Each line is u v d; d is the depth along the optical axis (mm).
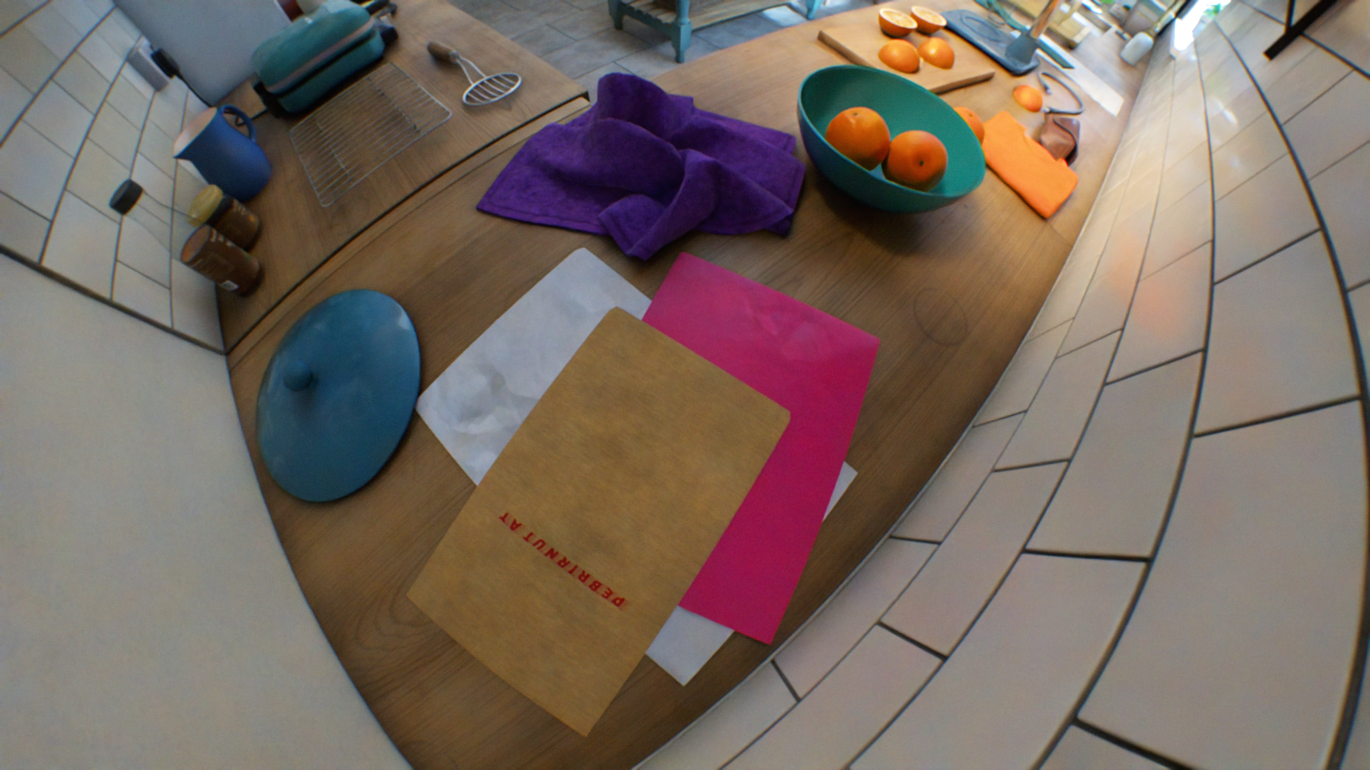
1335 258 68
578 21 2055
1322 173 81
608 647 278
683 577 297
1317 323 70
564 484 316
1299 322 79
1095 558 126
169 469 204
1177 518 98
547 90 480
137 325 223
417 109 472
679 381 347
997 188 460
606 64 1874
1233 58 242
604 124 373
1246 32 229
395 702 249
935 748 113
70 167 158
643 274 384
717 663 279
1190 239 191
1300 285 83
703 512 314
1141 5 821
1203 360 130
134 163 262
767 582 298
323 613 267
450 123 458
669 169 380
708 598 293
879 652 195
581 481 317
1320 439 55
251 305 363
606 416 335
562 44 1950
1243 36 234
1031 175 452
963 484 277
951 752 106
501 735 249
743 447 331
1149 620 82
